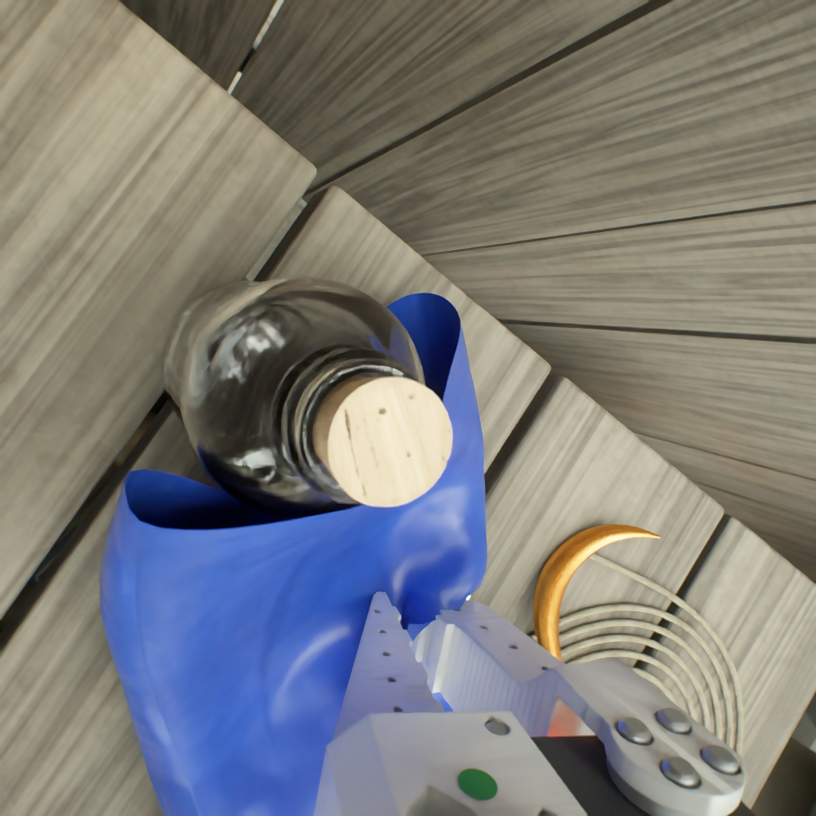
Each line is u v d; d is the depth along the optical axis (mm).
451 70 492
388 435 80
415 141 620
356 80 588
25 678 164
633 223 527
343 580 175
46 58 149
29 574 162
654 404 889
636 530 218
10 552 159
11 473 157
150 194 160
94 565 166
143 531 103
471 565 180
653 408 906
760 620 253
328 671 180
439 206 719
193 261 166
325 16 527
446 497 182
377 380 79
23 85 149
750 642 253
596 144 466
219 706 149
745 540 245
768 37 318
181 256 164
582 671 137
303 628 172
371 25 501
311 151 804
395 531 182
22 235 152
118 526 109
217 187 165
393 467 81
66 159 153
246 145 167
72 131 153
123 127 157
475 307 195
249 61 684
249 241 170
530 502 210
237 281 170
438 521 183
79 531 173
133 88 156
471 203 666
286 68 648
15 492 158
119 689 172
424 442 82
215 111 163
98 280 159
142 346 164
